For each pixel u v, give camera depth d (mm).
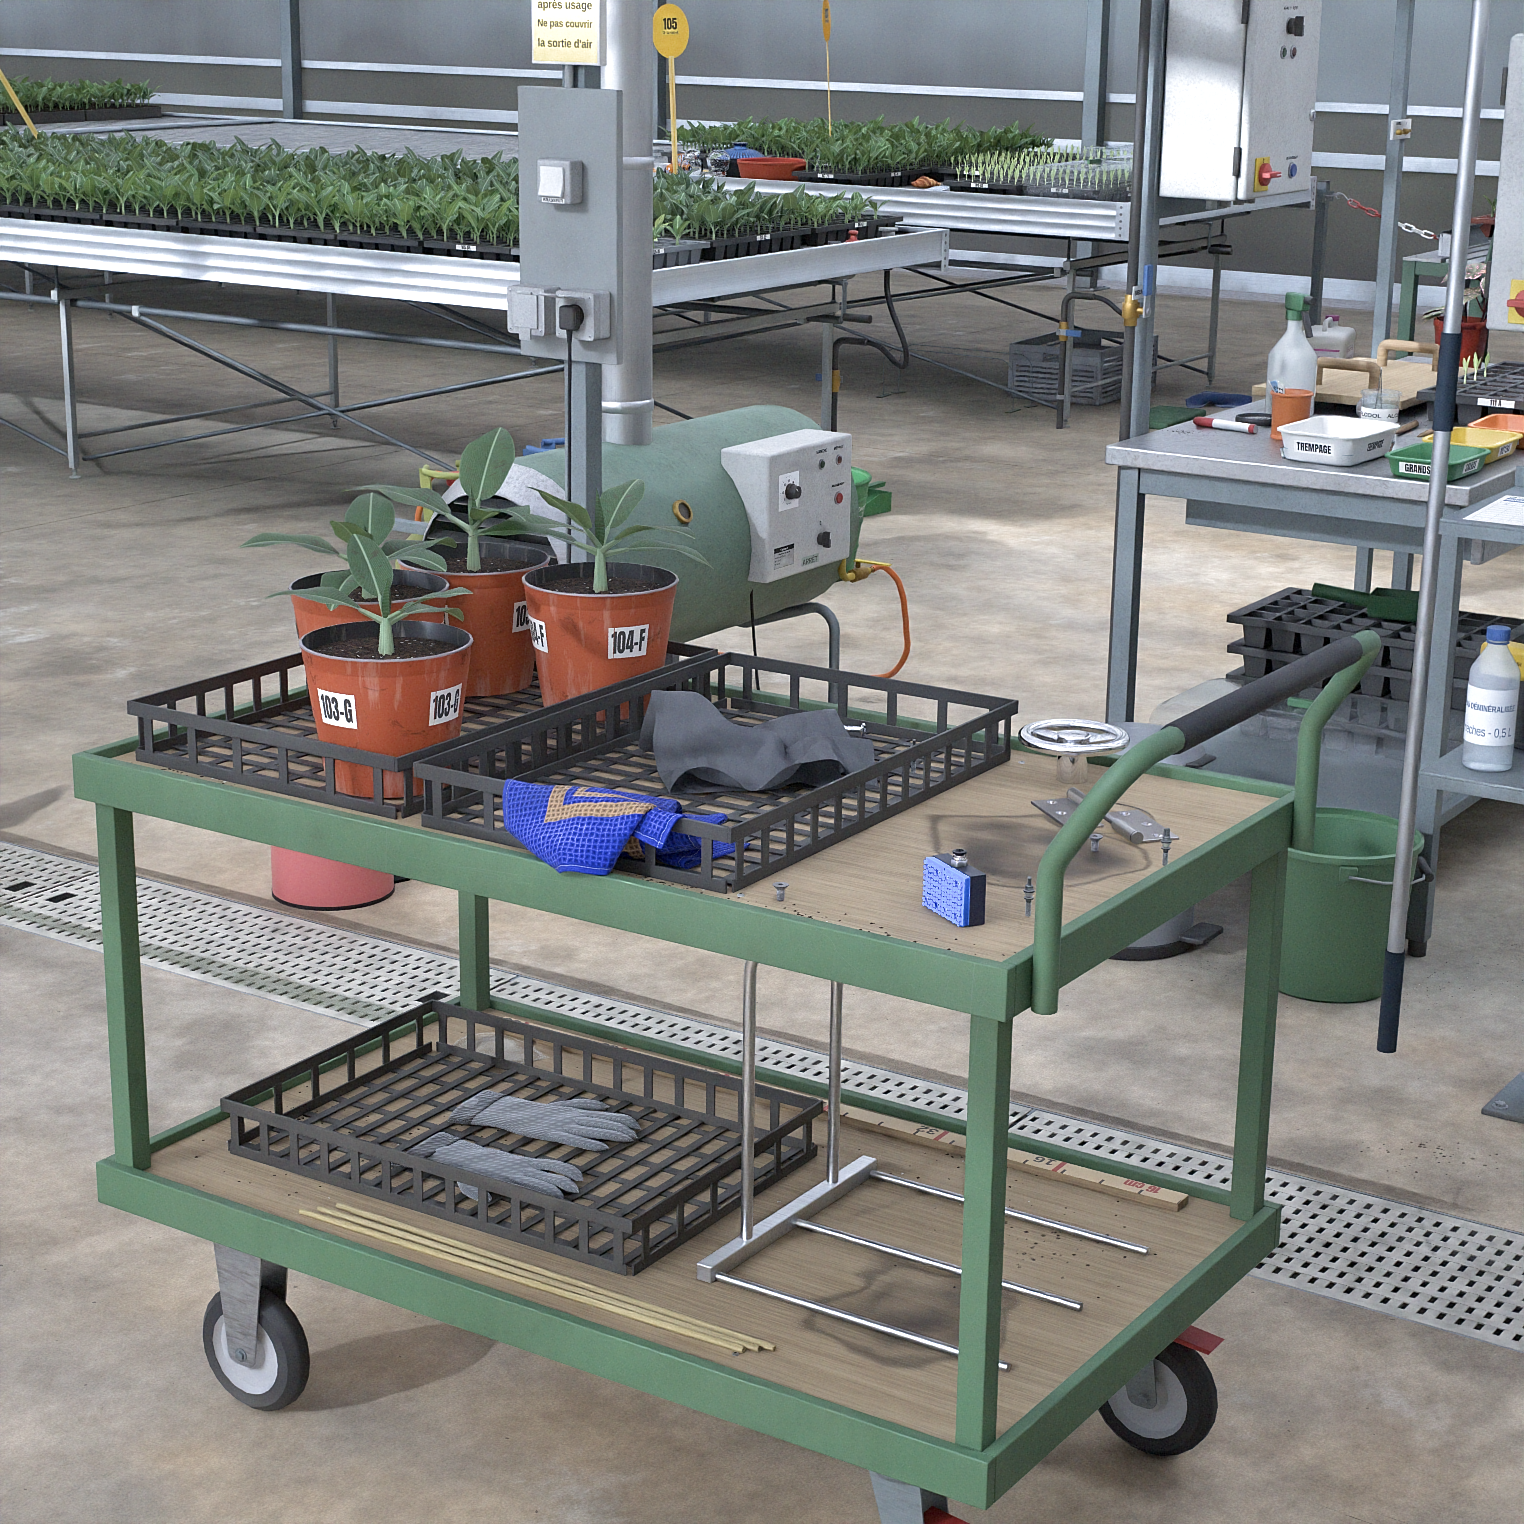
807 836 2920
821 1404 2751
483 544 3548
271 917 5055
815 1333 2918
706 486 5848
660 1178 3284
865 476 7910
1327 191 11414
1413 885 4896
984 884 2647
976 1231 2613
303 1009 4616
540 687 3389
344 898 5090
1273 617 5413
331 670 2973
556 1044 3540
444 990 4710
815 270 8261
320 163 9462
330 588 3054
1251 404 5495
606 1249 3093
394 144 12830
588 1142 3343
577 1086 3535
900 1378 2828
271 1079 3388
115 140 10520
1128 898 2706
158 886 5214
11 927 4983
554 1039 3540
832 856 2856
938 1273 3055
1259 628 5414
